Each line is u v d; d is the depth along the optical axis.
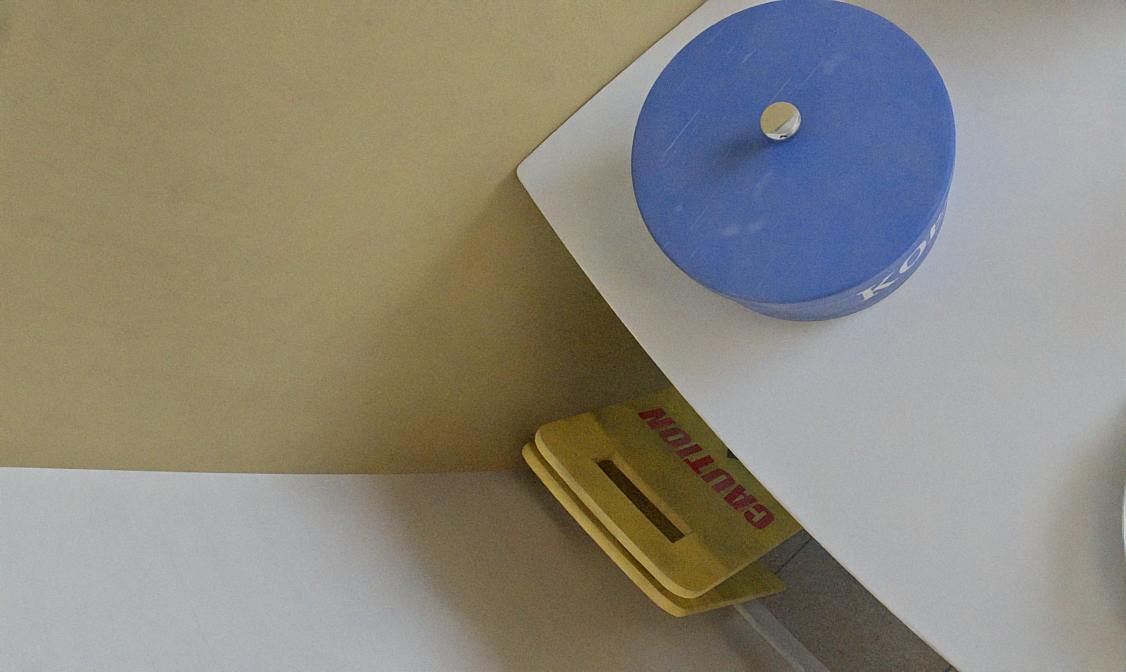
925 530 0.304
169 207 0.202
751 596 0.630
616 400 0.761
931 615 0.285
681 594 0.405
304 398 0.329
